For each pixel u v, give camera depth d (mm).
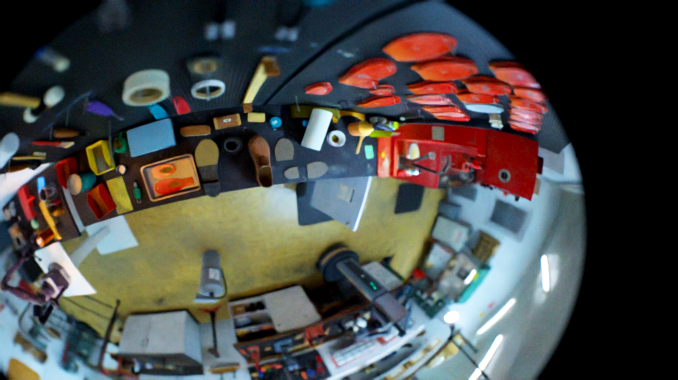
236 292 2302
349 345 1896
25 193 323
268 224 1918
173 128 583
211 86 354
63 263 630
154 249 1680
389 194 2207
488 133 267
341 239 2340
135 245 1574
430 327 1728
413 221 2720
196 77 277
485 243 1825
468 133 374
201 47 150
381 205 2260
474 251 2166
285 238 2070
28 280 767
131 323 1781
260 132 707
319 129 664
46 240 464
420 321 1905
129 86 174
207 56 175
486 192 1751
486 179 377
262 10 68
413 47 89
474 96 131
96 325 1948
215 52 177
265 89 441
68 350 1075
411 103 418
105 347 1269
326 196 1524
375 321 1408
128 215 1422
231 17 78
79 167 492
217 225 1763
